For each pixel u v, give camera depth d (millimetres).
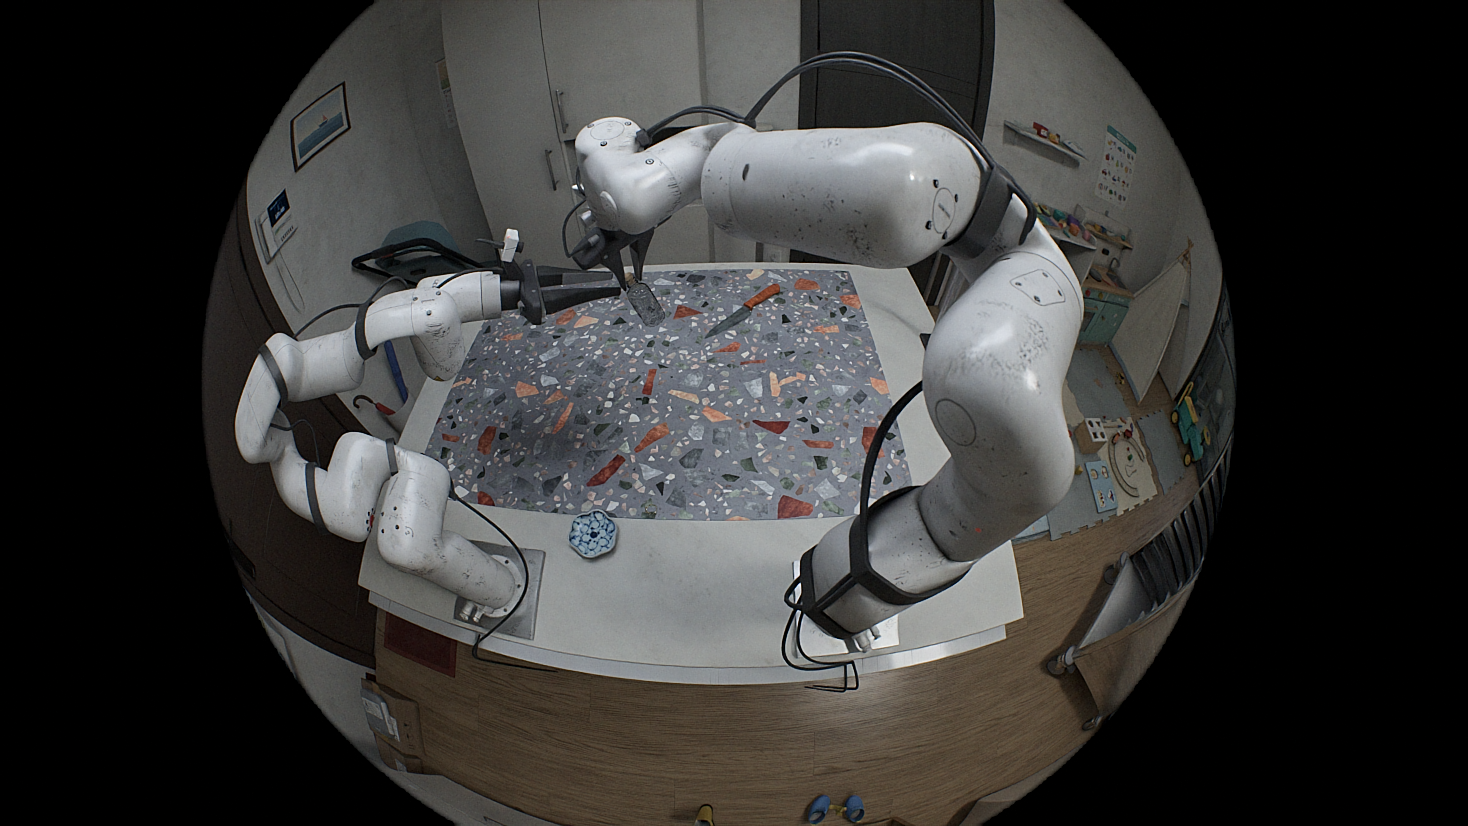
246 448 225
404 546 384
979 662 1075
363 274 1303
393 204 1421
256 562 468
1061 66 953
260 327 686
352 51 590
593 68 1026
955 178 187
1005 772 631
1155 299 1561
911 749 891
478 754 846
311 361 348
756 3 1126
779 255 2128
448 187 1725
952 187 186
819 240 224
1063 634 1034
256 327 660
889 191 175
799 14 1154
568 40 929
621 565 686
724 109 339
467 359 1027
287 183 647
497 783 759
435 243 1183
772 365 972
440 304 424
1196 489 1158
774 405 899
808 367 964
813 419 872
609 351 1019
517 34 871
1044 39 862
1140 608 766
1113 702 407
